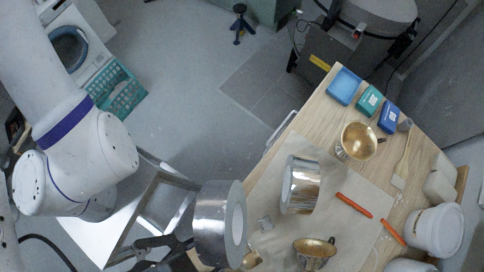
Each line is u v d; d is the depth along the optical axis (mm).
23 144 1217
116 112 1416
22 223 1121
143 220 1091
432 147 491
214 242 238
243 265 405
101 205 508
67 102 293
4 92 982
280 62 1601
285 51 1639
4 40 169
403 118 520
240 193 332
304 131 506
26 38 204
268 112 1461
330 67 977
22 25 190
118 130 420
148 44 1684
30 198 282
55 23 836
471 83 534
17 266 88
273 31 1699
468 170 413
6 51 178
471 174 395
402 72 1498
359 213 438
